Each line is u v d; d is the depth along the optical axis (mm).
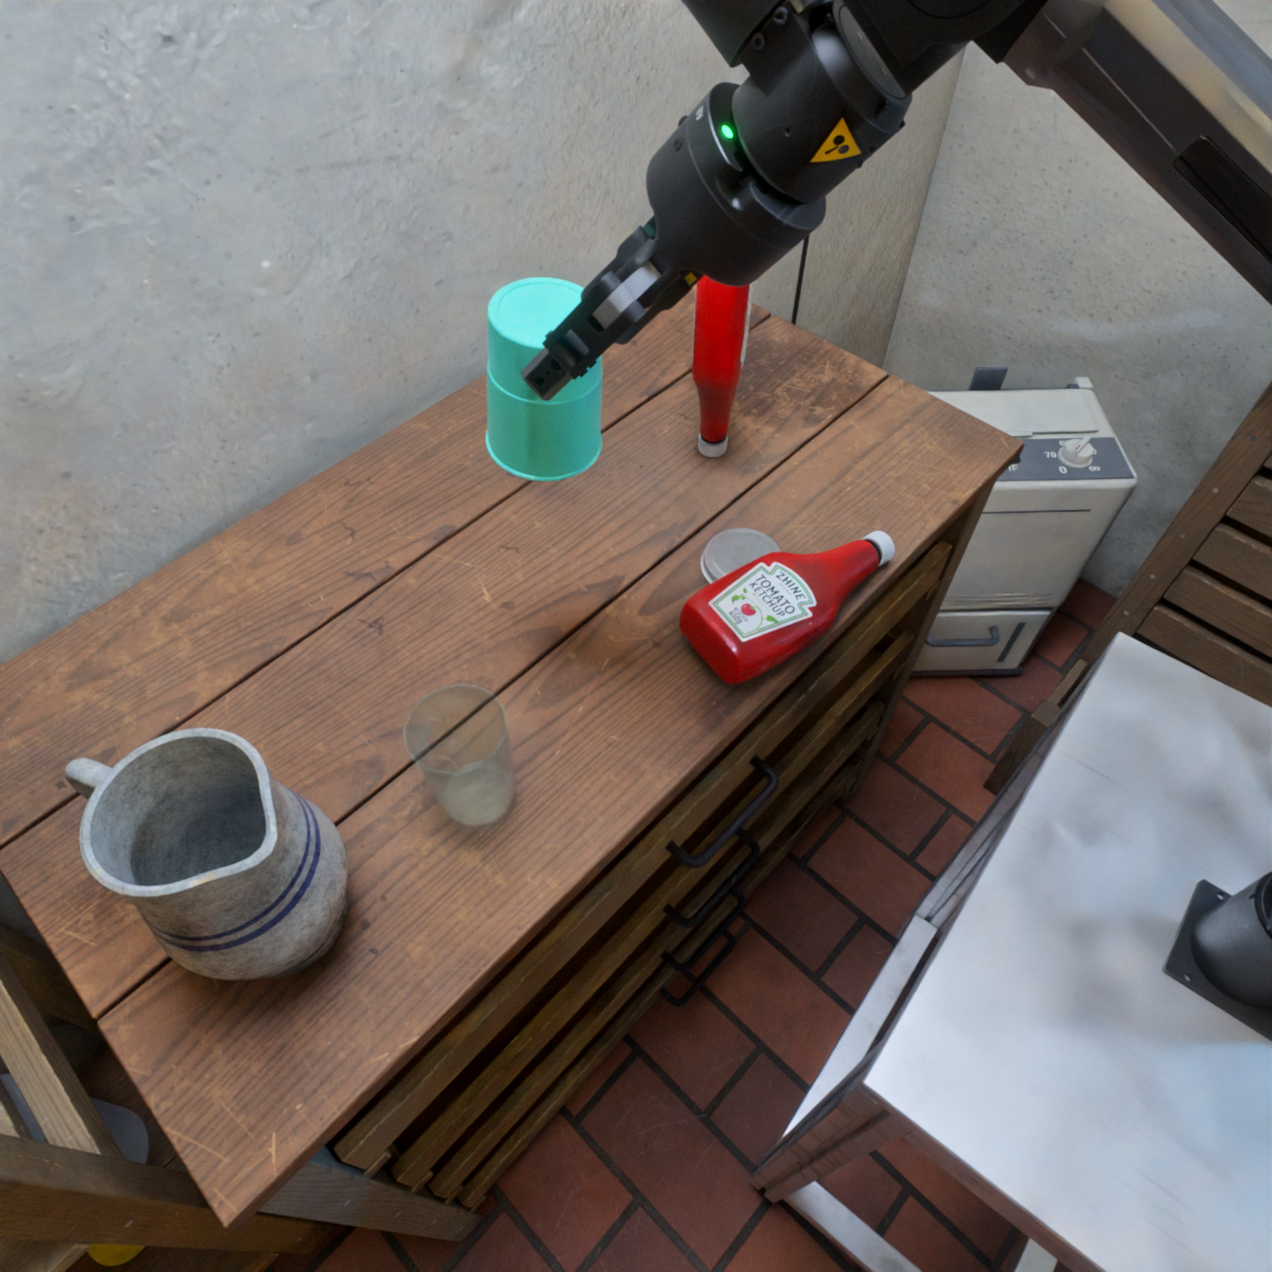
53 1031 1063
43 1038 802
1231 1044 563
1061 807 661
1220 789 669
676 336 990
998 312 1586
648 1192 1178
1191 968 586
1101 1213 510
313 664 728
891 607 921
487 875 619
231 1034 558
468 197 841
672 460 870
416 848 631
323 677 720
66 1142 736
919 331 1728
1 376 632
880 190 1417
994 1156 527
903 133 1369
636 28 874
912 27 302
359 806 656
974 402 1334
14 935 906
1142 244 1352
